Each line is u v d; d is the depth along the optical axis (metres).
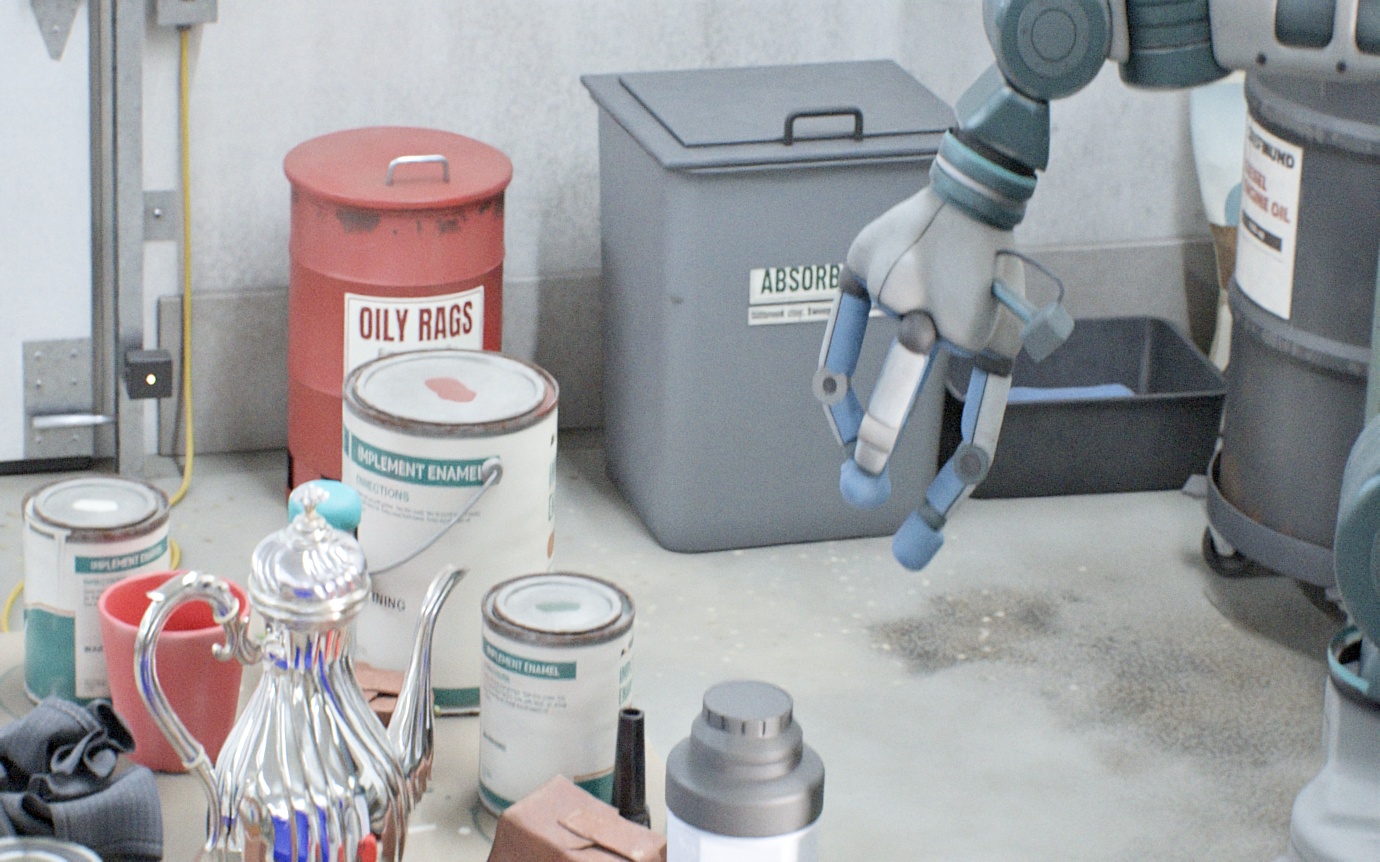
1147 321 5.800
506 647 2.686
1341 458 4.962
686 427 5.224
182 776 2.762
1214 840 4.581
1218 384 5.582
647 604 5.128
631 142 5.252
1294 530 5.025
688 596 5.158
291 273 5.290
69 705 2.683
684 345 5.187
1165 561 5.337
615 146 5.326
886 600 5.174
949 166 2.265
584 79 5.399
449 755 2.811
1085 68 2.235
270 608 2.484
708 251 5.150
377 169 5.209
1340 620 5.181
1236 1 2.223
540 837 2.568
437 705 2.865
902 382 2.258
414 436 2.811
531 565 2.870
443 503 2.822
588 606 2.725
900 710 4.867
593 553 5.274
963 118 2.259
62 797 2.637
